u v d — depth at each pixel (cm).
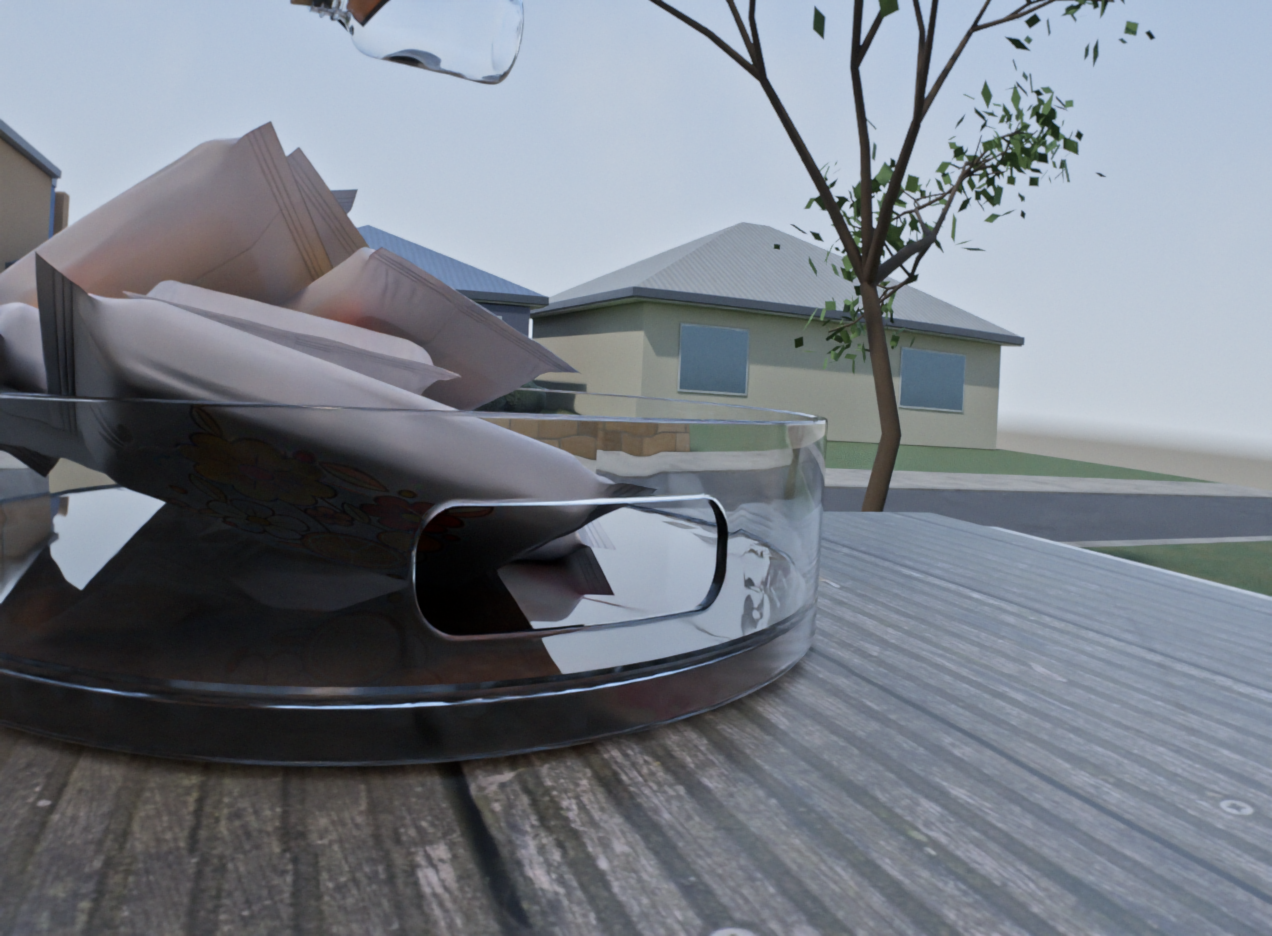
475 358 38.0
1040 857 18.3
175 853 16.0
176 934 13.5
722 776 22.3
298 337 28.6
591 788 21.1
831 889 17.1
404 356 31.4
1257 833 18.8
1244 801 20.6
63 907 13.5
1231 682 31.0
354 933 14.5
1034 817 20.3
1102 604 44.1
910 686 30.0
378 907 15.4
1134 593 47.3
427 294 34.8
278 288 36.9
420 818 18.9
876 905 16.6
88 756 19.3
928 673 31.6
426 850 17.6
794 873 17.7
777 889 17.1
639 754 23.3
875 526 67.4
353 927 14.7
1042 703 28.6
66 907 13.5
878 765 23.3
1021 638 36.9
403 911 15.4
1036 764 23.5
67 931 12.9
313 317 30.4
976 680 30.9
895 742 25.0
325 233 39.4
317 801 19.0
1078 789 21.8
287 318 29.6
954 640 36.2
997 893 16.9
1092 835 19.3
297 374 21.1
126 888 14.5
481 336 37.4
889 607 41.5
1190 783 21.9
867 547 57.8
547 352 38.8
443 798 19.9
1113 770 23.0
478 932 15.0
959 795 21.5
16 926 12.7
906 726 26.2
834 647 34.4
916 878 17.6
